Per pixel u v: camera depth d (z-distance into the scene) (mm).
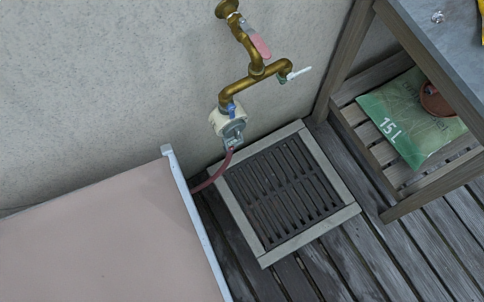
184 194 917
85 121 965
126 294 994
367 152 1458
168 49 890
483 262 1571
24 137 901
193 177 1715
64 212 868
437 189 1162
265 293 1535
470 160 980
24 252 882
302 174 1660
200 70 1027
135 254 956
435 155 1421
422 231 1606
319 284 1544
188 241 975
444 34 871
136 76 914
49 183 1134
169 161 876
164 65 932
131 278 980
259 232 1532
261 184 1590
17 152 935
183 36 878
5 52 681
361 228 1608
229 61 1062
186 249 983
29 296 927
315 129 1732
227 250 1581
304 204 1569
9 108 799
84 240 908
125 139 1137
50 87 806
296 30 1106
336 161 1690
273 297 1531
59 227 880
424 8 890
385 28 1411
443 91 963
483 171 959
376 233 1621
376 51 1557
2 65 701
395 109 1385
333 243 1590
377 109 1408
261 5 928
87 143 1054
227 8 850
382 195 1657
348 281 1548
